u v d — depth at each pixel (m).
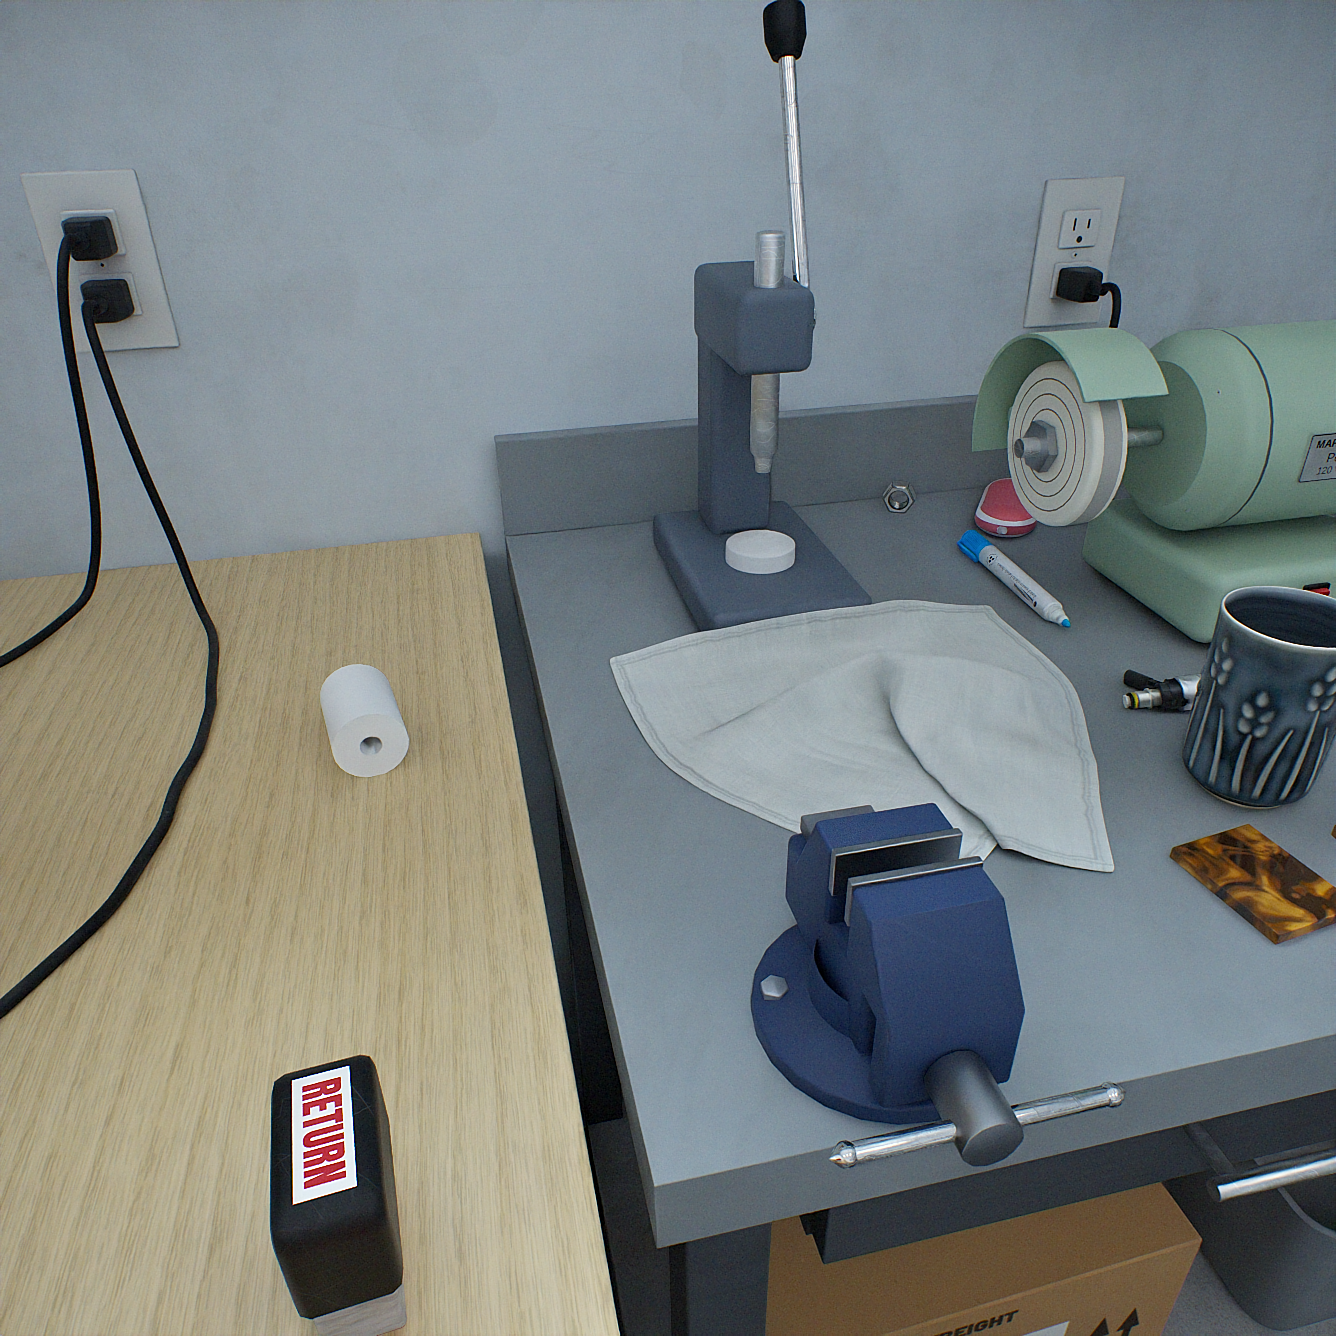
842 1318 0.773
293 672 0.659
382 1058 0.403
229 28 0.650
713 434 0.713
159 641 0.697
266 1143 0.372
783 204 0.778
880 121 0.764
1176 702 0.596
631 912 0.469
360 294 0.744
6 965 0.447
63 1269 0.334
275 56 0.662
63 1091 0.392
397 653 0.678
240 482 0.791
